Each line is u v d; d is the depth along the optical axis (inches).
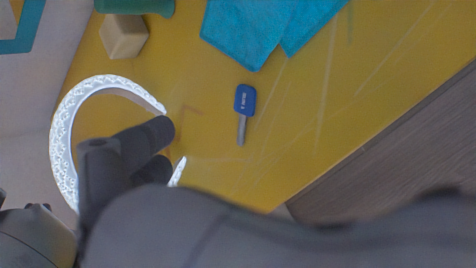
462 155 26.62
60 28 18.77
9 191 22.27
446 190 2.05
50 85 22.26
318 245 2.15
